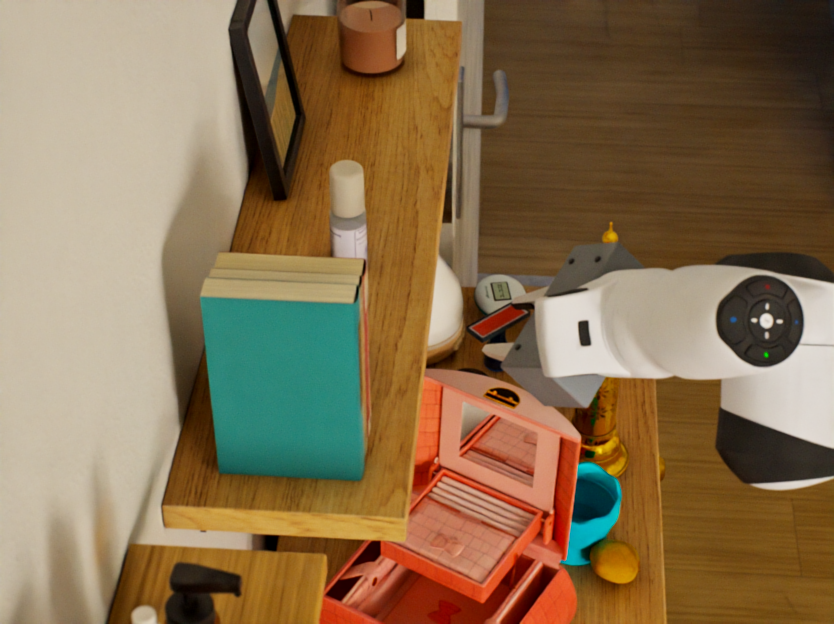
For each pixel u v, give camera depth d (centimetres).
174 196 138.3
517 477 177.8
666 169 401.7
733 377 133.3
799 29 452.1
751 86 430.1
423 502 178.8
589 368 134.3
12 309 95.8
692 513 315.5
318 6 224.2
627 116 419.4
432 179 173.9
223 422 137.4
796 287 128.6
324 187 172.8
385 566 179.5
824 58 440.7
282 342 131.4
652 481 201.9
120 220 120.3
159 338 135.2
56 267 104.4
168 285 137.6
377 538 138.9
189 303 146.7
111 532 122.0
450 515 177.1
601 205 390.6
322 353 131.9
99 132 113.2
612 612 186.3
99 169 113.7
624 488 201.0
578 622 185.2
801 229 383.5
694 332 125.2
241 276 132.3
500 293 222.8
